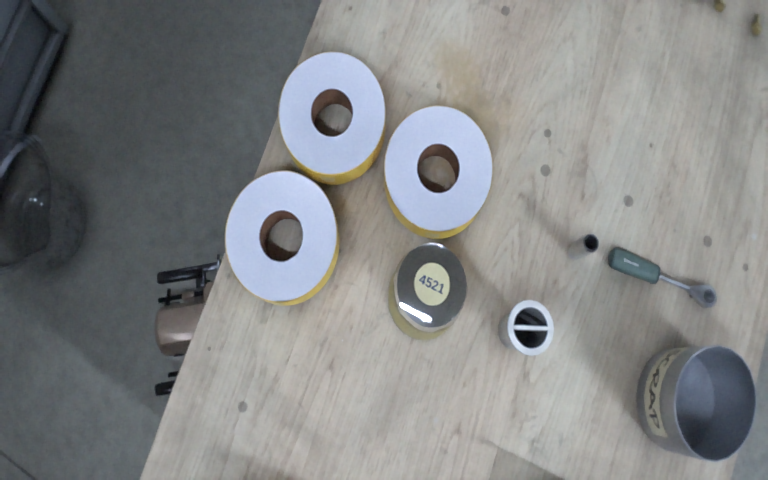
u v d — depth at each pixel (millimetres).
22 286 1574
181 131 1644
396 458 692
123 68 1674
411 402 702
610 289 724
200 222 1603
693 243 734
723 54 775
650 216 739
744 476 1495
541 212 740
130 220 1604
